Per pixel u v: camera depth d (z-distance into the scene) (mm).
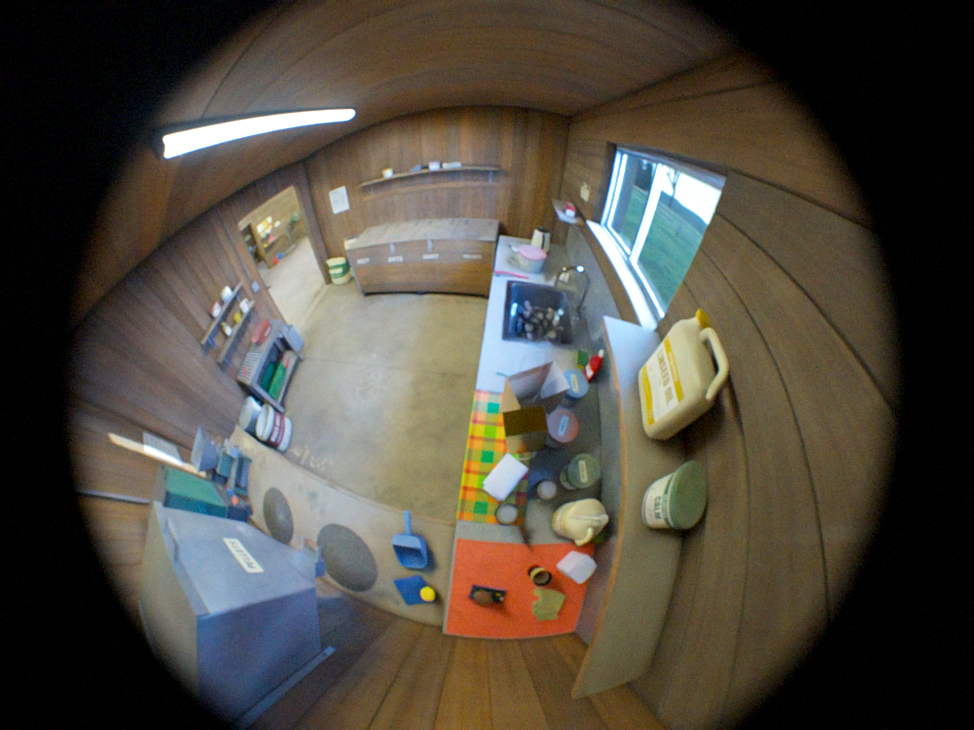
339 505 857
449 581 675
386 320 2561
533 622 545
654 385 416
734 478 187
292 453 1710
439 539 832
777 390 104
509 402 886
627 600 231
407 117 1014
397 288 2650
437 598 667
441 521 1307
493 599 617
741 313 201
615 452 831
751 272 139
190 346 546
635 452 418
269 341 1567
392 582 687
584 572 564
